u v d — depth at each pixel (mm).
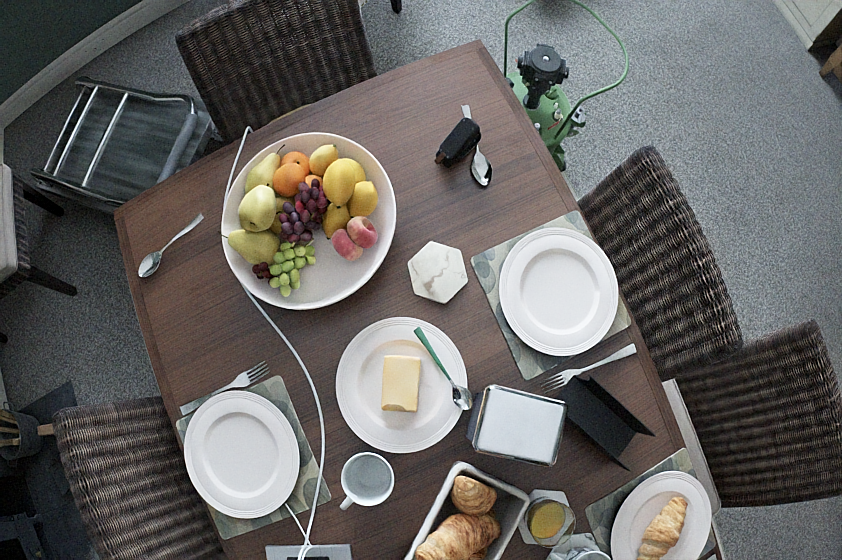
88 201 1655
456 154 983
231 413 922
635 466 909
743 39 1980
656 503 882
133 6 1885
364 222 953
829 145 1871
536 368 945
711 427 1159
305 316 974
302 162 968
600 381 942
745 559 1533
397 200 1014
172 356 962
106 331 1743
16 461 1486
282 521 900
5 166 1384
